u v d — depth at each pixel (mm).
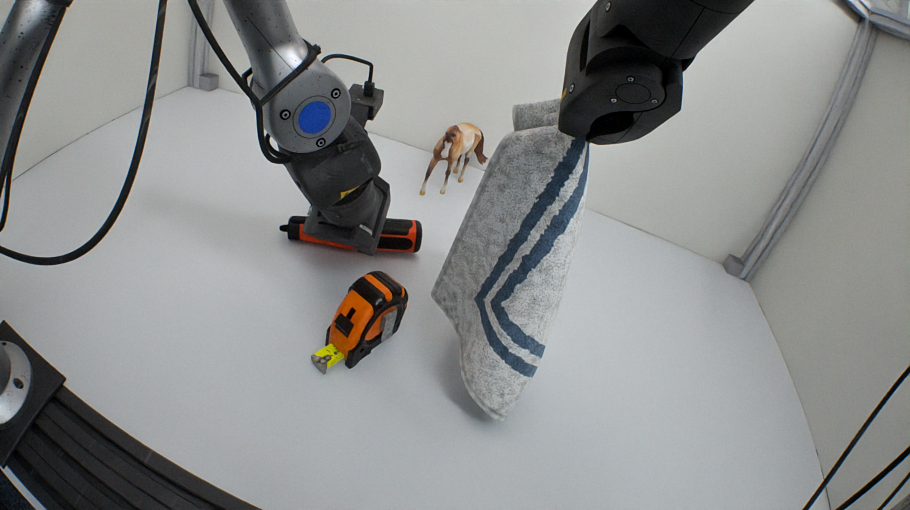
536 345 436
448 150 749
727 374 656
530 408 512
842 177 685
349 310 467
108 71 692
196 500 289
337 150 349
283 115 293
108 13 615
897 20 438
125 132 741
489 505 398
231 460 359
